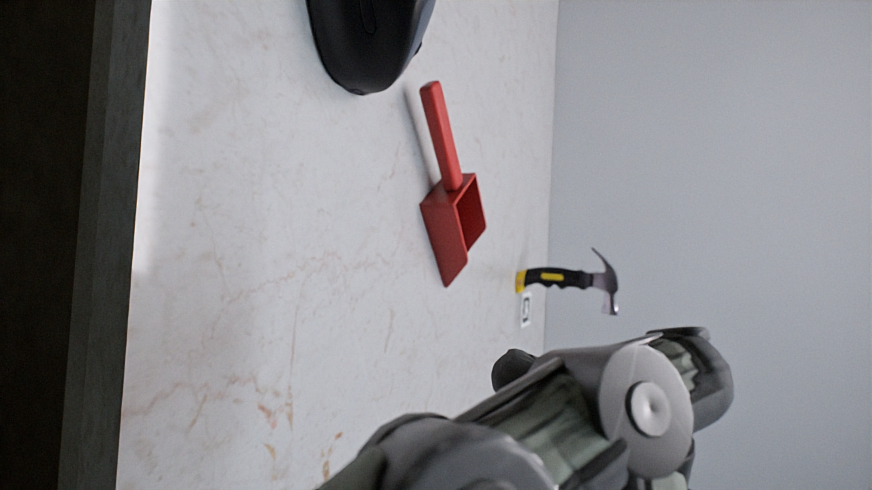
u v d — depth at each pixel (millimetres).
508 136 563
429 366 368
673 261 729
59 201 710
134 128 153
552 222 839
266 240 202
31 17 670
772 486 646
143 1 155
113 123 162
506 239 571
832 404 617
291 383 220
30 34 670
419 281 346
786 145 660
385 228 296
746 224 680
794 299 645
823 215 633
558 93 847
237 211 187
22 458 678
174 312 163
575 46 835
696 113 724
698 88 724
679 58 741
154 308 156
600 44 811
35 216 683
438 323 382
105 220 161
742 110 691
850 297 613
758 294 668
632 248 763
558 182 837
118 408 148
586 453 51
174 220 161
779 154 664
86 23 736
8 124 650
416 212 337
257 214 196
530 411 55
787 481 638
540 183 755
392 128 300
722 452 680
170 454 163
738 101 694
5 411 658
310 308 231
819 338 628
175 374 164
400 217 315
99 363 157
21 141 664
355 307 268
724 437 680
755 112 682
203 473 176
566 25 846
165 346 160
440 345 387
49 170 697
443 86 375
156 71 154
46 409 704
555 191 839
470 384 463
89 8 739
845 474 606
